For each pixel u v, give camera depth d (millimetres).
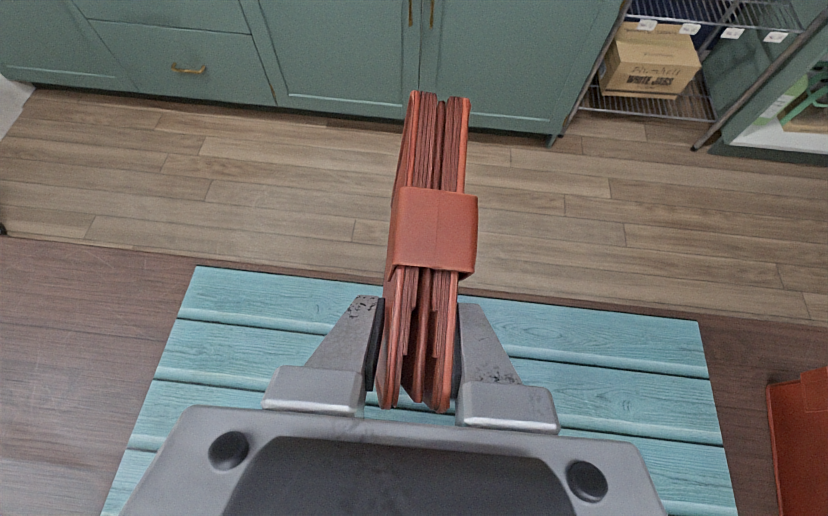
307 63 1381
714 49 1682
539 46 1231
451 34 1228
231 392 321
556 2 1109
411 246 100
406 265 105
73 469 297
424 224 102
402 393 324
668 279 1399
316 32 1271
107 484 293
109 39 1372
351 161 1591
